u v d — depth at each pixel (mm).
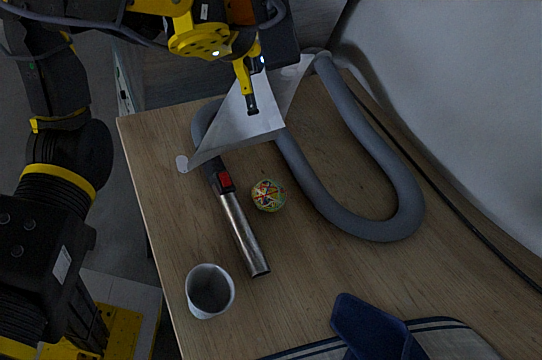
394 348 652
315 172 857
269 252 754
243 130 555
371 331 666
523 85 700
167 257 751
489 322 692
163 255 754
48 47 470
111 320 1012
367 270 732
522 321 697
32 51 453
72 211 425
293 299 703
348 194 824
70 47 494
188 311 694
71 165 481
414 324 680
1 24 2586
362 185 836
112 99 2180
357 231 746
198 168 869
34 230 407
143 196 830
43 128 497
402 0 849
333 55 1089
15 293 393
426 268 735
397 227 739
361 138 876
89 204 501
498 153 748
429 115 842
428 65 821
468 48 751
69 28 395
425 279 724
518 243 767
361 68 996
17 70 2329
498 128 738
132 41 407
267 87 518
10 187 1859
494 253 755
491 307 704
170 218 799
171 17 331
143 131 934
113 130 2049
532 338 686
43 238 401
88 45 2451
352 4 982
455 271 733
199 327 679
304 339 666
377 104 967
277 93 573
